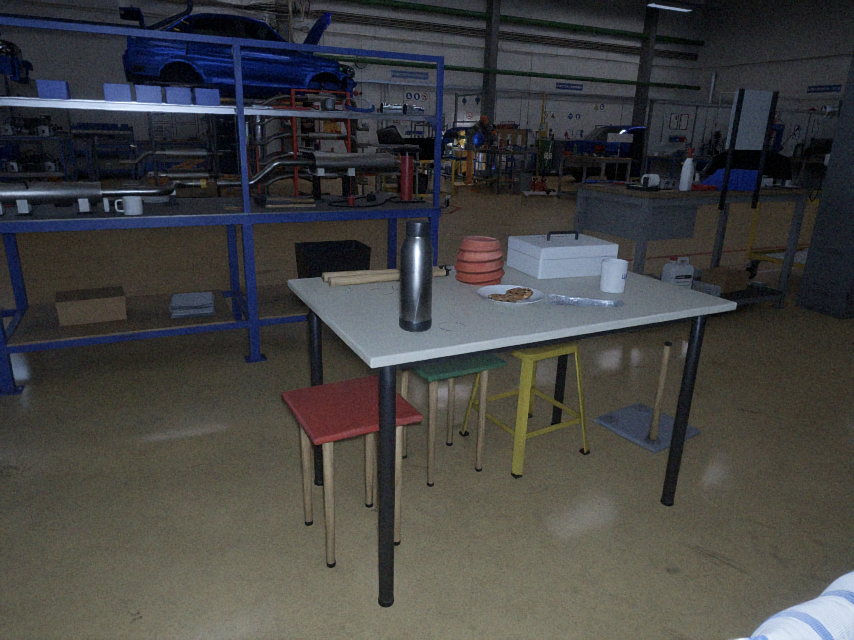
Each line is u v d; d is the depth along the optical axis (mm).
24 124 6836
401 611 1534
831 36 16391
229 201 3329
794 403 2827
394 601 1566
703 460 2300
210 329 3014
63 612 1500
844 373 3215
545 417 2614
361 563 1700
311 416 1603
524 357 2094
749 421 2632
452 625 1495
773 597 1618
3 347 2627
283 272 5101
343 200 3446
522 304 1653
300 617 1506
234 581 1619
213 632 1454
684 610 1564
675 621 1528
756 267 5334
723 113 13246
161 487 2029
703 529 1892
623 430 2472
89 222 2634
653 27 18809
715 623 1525
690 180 3681
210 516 1886
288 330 3641
